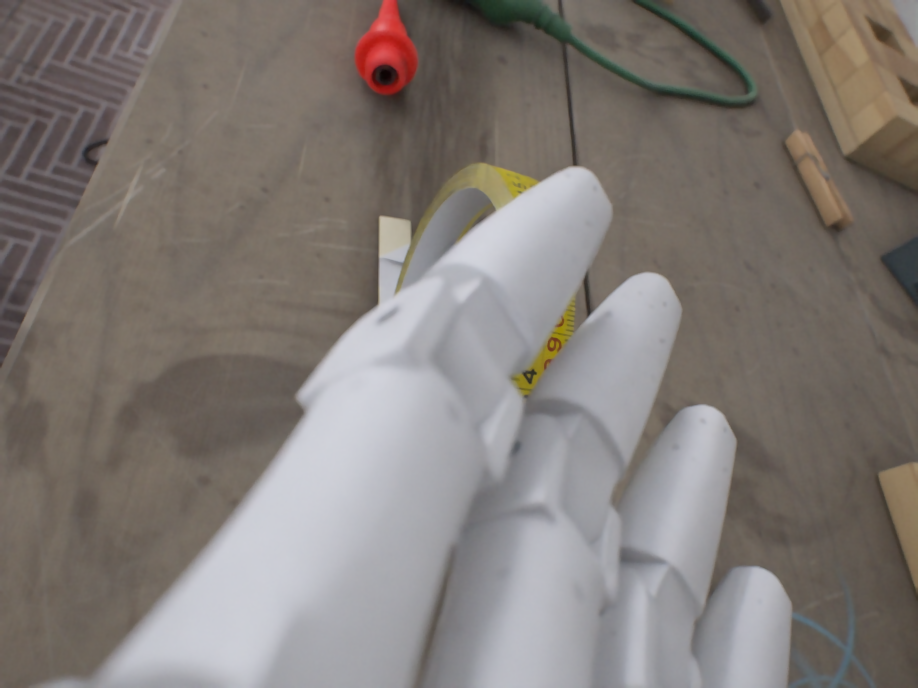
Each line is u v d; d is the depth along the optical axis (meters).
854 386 0.310
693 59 0.413
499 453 0.051
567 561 0.053
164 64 0.225
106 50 1.330
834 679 0.219
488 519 0.058
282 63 0.251
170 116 0.216
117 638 0.141
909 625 0.247
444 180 0.258
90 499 0.152
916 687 0.233
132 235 0.189
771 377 0.286
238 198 0.211
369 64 0.247
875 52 0.450
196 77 0.229
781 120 0.425
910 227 0.429
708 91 0.399
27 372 0.159
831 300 0.340
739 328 0.293
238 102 0.231
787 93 0.451
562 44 0.354
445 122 0.276
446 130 0.273
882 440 0.298
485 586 0.051
